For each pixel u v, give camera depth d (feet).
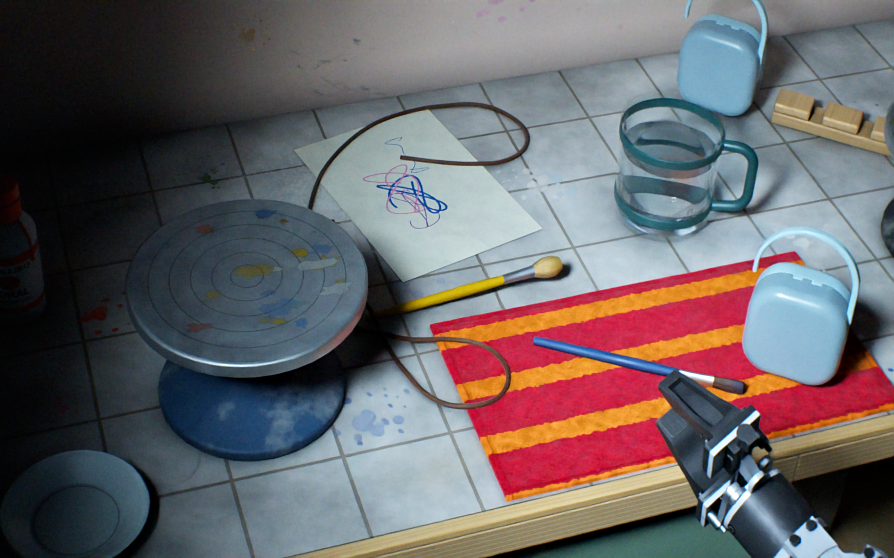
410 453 4.471
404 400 4.628
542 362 4.750
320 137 5.595
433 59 5.772
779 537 3.656
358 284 4.367
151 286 4.329
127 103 5.467
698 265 5.142
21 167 5.402
